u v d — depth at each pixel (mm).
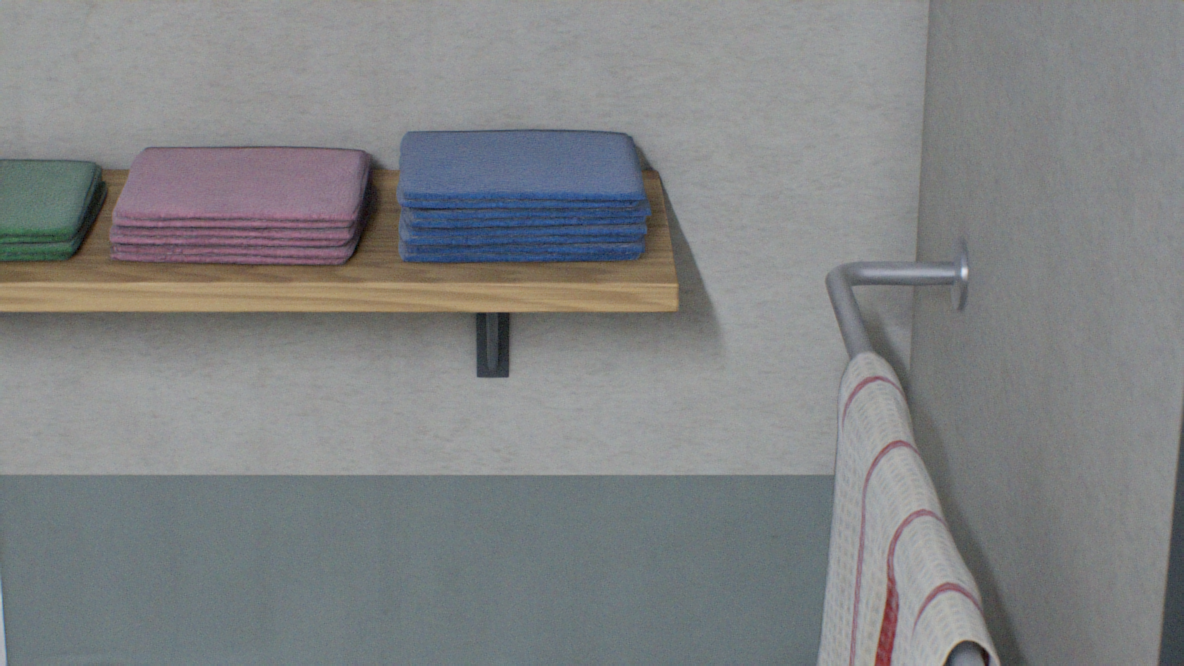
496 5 1947
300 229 1780
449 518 2084
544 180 1803
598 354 2041
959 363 1825
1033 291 1568
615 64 1965
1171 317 1242
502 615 2113
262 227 1775
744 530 2093
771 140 1987
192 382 2040
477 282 1756
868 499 1505
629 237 1794
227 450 2060
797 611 2118
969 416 1785
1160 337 1263
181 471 2065
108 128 1971
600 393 2052
